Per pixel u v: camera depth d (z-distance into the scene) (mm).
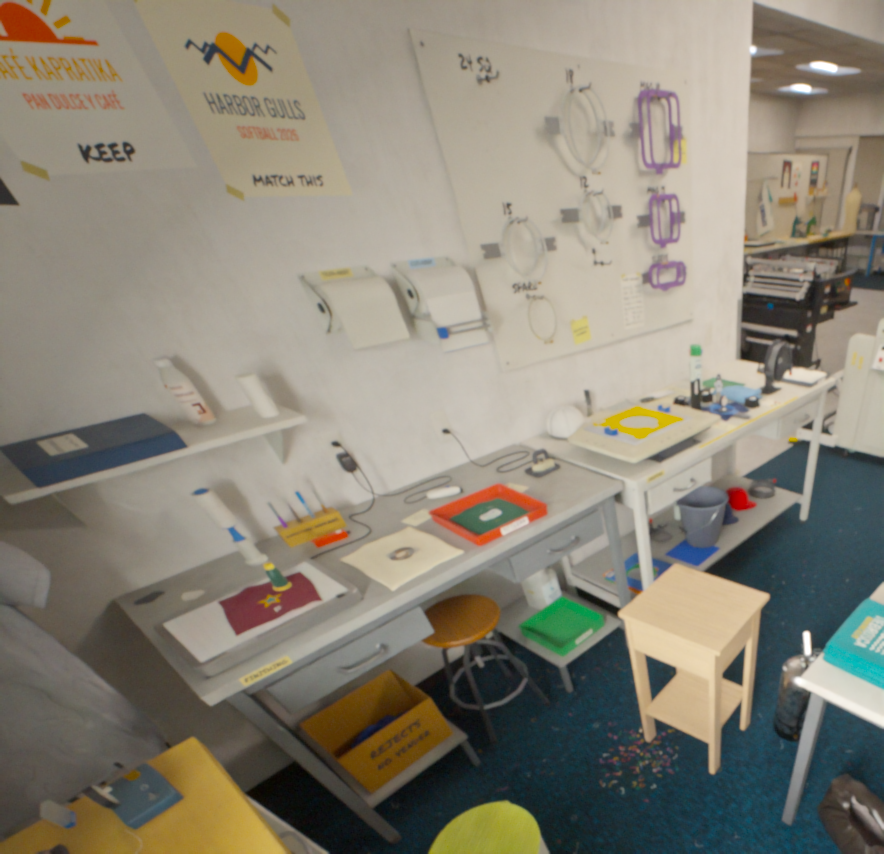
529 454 2115
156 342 1278
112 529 1363
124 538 1389
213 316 1335
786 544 3330
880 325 3526
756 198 7805
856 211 9111
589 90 1800
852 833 1726
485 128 1610
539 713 2310
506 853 1458
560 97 1738
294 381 1526
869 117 10191
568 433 2207
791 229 8784
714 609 1665
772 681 2448
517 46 1580
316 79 1291
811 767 2100
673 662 1691
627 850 1849
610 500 1962
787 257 5654
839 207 11374
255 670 1216
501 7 1515
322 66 1289
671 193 2254
